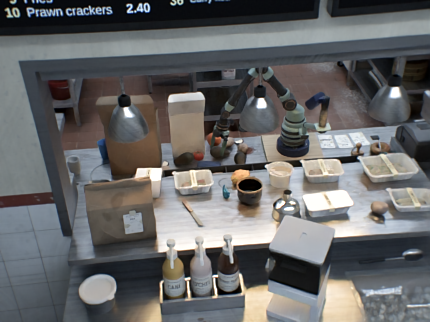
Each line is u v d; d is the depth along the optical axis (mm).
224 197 2485
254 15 1813
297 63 2026
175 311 2156
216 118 4734
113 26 1791
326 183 2558
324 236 1967
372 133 3168
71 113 5240
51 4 1735
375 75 5106
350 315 2143
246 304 2193
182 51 1929
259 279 2295
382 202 2348
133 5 1757
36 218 2296
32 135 2068
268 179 2594
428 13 1941
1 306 2567
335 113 5114
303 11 1821
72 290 2281
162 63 1946
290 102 2816
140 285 2288
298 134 2898
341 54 2023
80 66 1926
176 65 1984
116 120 2101
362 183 2552
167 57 1935
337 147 3064
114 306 2206
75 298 2246
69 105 4908
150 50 1916
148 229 2257
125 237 2261
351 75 5345
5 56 1886
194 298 2134
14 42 1861
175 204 2463
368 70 5345
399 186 2528
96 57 1914
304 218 2365
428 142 2792
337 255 2397
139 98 2580
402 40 1986
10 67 1909
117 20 1780
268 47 1949
